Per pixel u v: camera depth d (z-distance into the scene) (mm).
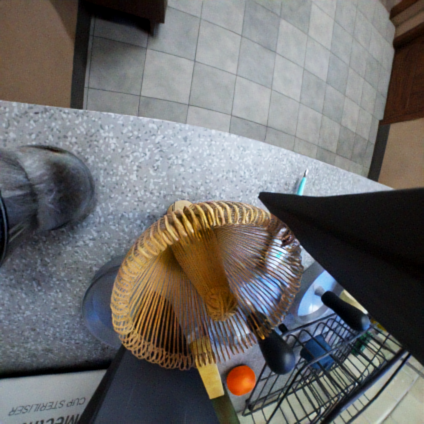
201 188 143
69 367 146
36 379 118
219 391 197
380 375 146
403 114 1289
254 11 836
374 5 1089
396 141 1327
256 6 830
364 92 1299
